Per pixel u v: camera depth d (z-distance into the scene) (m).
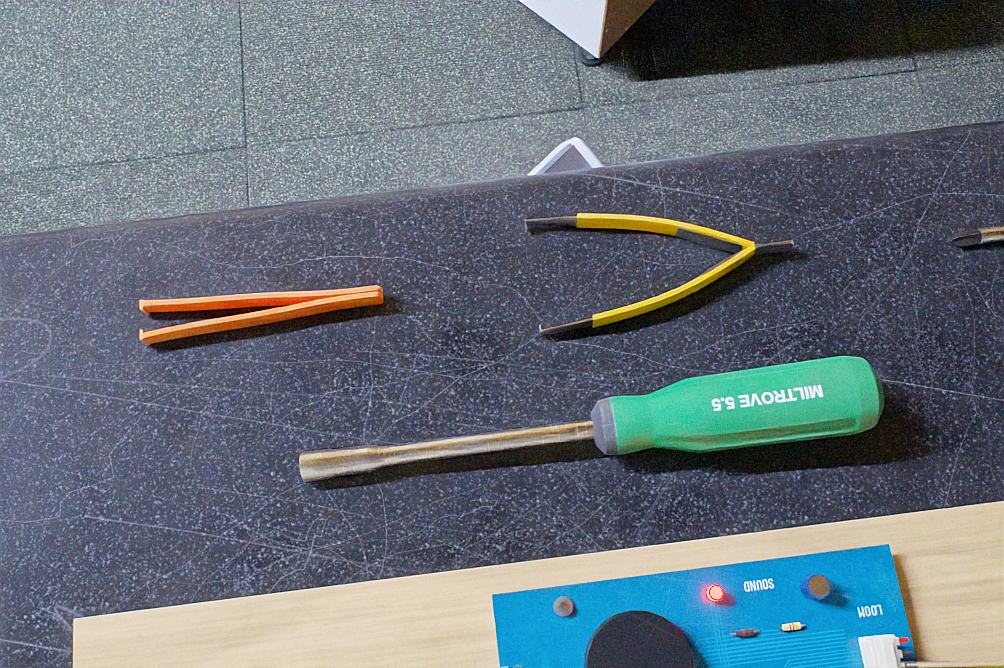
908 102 1.437
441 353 0.385
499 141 1.428
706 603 0.336
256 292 0.394
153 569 0.361
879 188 0.403
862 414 0.348
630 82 1.454
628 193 0.404
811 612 0.335
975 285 0.390
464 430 0.375
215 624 0.344
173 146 1.433
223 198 1.407
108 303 0.393
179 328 0.380
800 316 0.387
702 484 0.368
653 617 0.326
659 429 0.353
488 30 1.485
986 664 0.318
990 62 1.459
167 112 1.451
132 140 1.437
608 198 0.404
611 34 1.358
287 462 0.373
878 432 0.373
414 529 0.364
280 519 0.366
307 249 0.399
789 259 0.394
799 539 0.349
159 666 0.340
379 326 0.389
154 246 0.400
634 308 0.379
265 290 0.394
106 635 0.343
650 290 0.391
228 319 0.380
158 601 0.358
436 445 0.362
